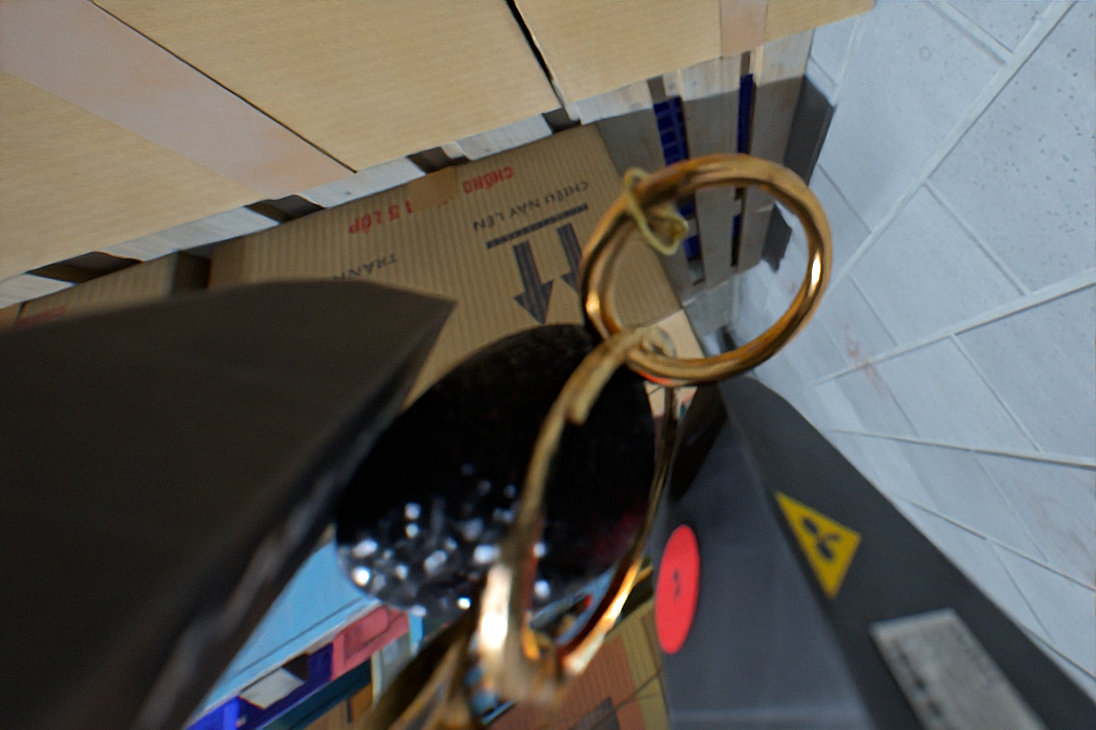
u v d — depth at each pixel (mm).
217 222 370
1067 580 611
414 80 247
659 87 550
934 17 411
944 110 449
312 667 2273
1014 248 441
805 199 51
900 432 977
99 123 190
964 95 417
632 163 624
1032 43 340
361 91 237
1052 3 312
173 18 176
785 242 1174
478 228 418
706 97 592
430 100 262
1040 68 339
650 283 404
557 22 266
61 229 214
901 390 870
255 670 1762
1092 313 390
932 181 514
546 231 424
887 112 536
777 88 668
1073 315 410
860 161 643
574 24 273
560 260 409
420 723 4492
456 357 352
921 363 740
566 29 273
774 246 1296
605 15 280
